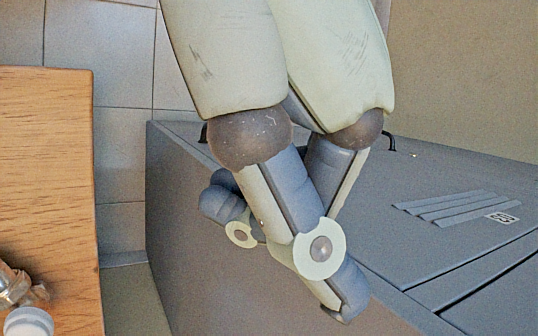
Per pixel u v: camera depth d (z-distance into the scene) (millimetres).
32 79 193
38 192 210
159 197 741
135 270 905
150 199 872
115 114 888
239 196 114
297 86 61
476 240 250
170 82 946
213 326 408
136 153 943
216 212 100
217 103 57
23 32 724
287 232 64
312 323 214
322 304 77
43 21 742
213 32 53
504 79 861
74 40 791
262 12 54
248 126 58
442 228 272
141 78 902
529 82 800
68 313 237
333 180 73
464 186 444
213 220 103
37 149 204
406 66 1170
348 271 70
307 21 54
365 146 68
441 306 160
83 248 234
